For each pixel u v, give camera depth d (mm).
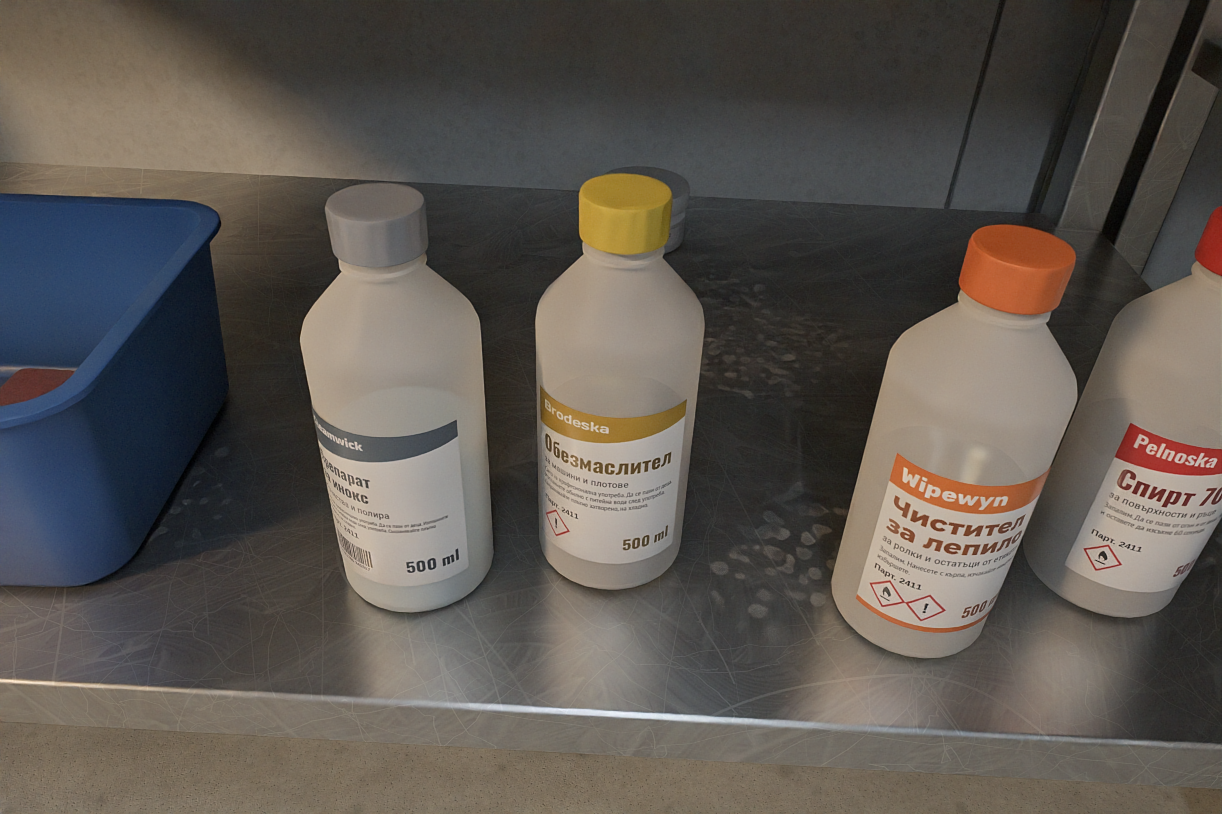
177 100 810
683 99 793
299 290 645
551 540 426
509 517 469
